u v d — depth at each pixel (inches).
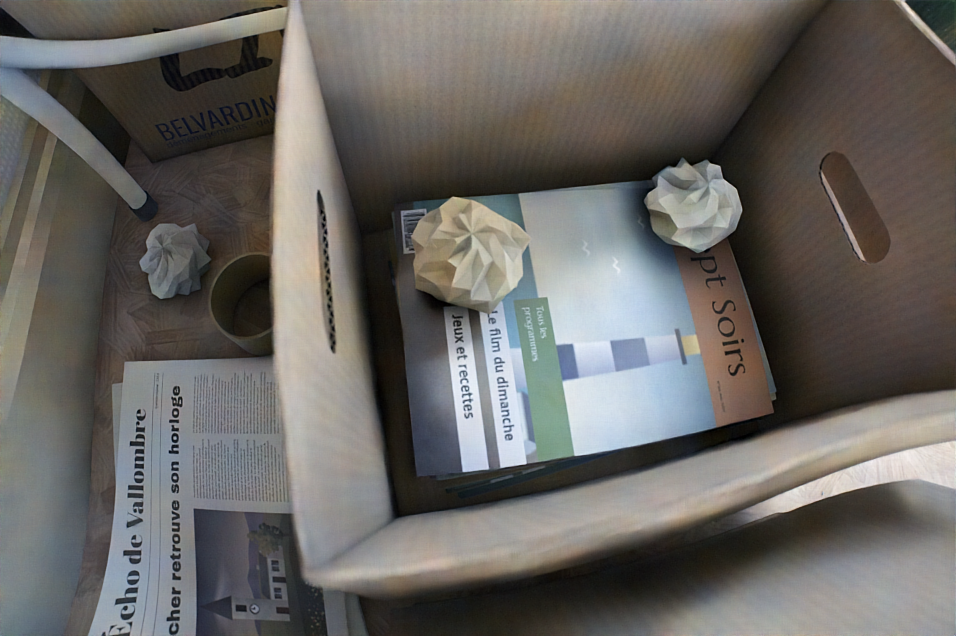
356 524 7.53
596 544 5.33
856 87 9.64
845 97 9.94
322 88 10.79
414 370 13.14
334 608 12.55
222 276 15.20
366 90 11.20
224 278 15.37
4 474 11.34
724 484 4.82
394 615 8.08
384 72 10.75
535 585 13.77
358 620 12.71
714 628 6.03
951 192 8.28
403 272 14.11
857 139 9.84
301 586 12.72
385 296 16.95
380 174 14.61
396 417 15.53
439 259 12.00
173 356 15.90
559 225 14.92
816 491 15.18
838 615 5.84
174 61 14.29
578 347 13.58
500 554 4.45
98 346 15.79
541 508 8.71
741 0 9.62
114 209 17.85
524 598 8.33
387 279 17.17
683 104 13.38
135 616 11.93
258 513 13.44
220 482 13.67
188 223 17.83
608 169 16.43
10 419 11.63
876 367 10.27
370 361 14.65
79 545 13.13
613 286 14.29
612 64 11.53
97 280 16.26
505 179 16.11
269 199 18.33
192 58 14.42
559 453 12.54
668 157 16.14
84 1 11.95
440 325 13.61
